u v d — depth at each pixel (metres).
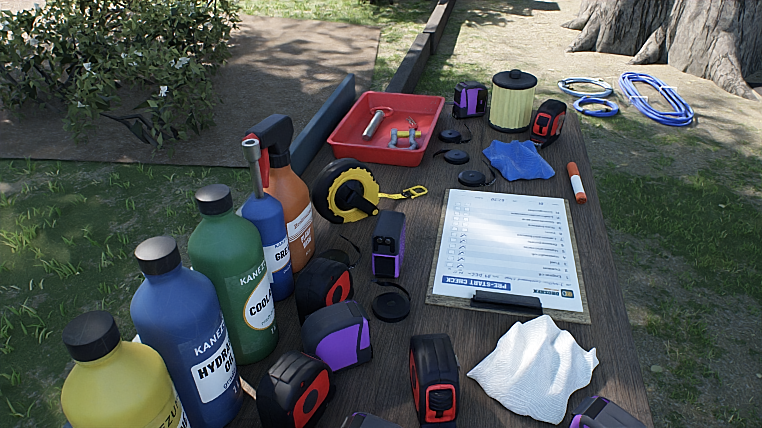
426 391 0.521
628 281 2.013
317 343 0.584
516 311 0.704
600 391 0.600
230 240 0.552
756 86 3.778
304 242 0.782
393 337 0.679
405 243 0.849
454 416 0.532
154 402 0.411
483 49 4.645
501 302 0.690
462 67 4.251
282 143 0.697
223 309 0.586
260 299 0.603
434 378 0.523
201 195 0.539
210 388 0.529
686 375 1.627
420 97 1.281
